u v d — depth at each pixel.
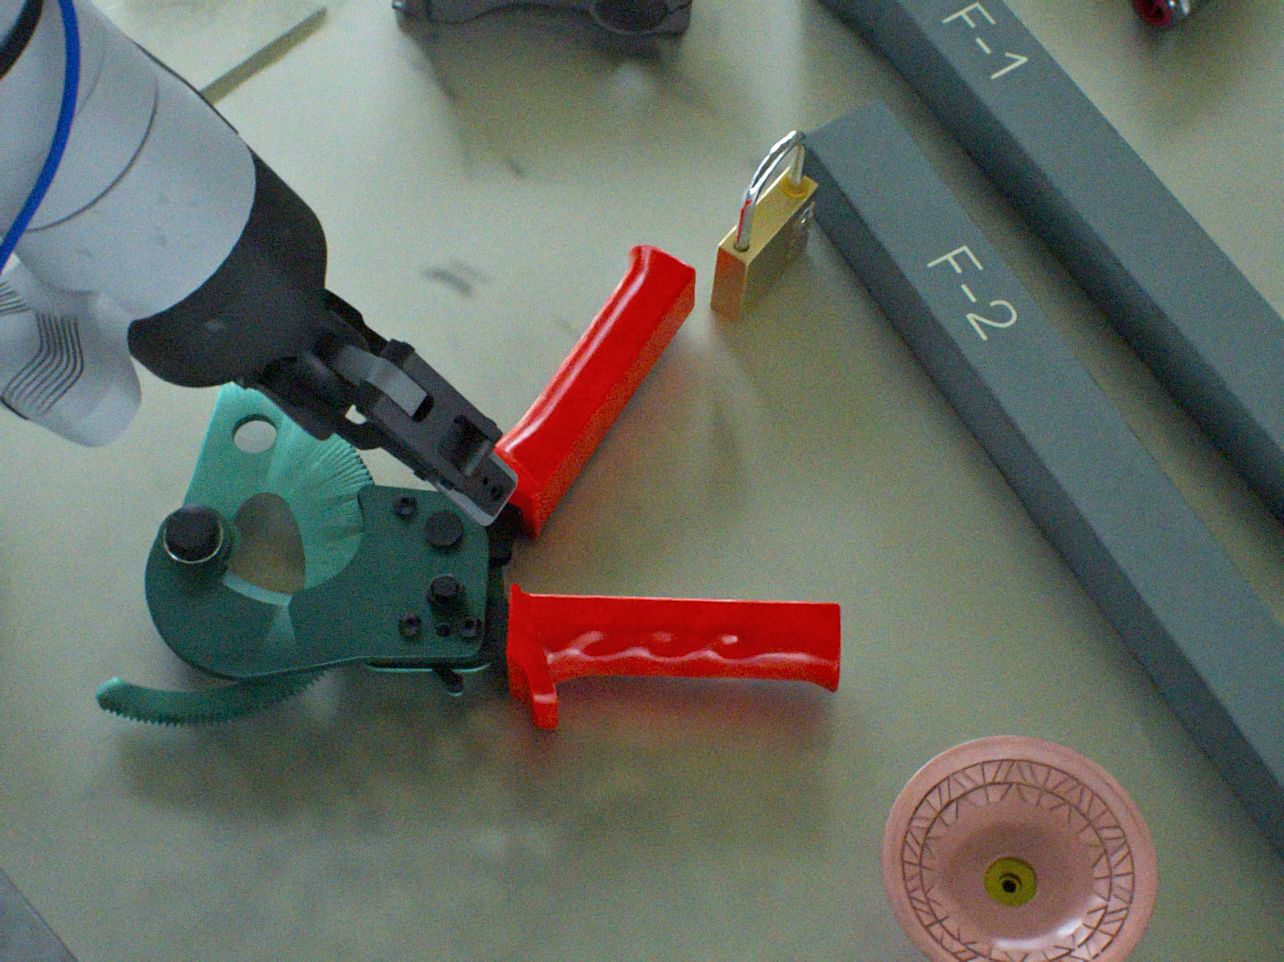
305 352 0.920
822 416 1.175
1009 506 1.160
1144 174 1.191
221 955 1.055
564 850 1.081
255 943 1.058
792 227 1.174
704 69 1.254
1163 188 1.189
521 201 1.217
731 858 1.083
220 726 1.097
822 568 1.143
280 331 0.909
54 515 1.136
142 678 1.105
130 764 1.088
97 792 1.082
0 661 1.105
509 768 1.095
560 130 1.235
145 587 1.097
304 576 1.129
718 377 1.181
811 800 1.096
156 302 0.880
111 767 1.087
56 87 0.817
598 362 1.138
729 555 1.143
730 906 1.074
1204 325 1.158
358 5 1.260
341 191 1.214
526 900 1.071
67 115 0.810
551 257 1.204
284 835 1.078
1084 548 1.126
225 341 0.901
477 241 1.206
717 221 1.217
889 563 1.145
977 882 1.048
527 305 1.193
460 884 1.073
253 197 0.889
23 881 1.064
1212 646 1.091
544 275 1.200
